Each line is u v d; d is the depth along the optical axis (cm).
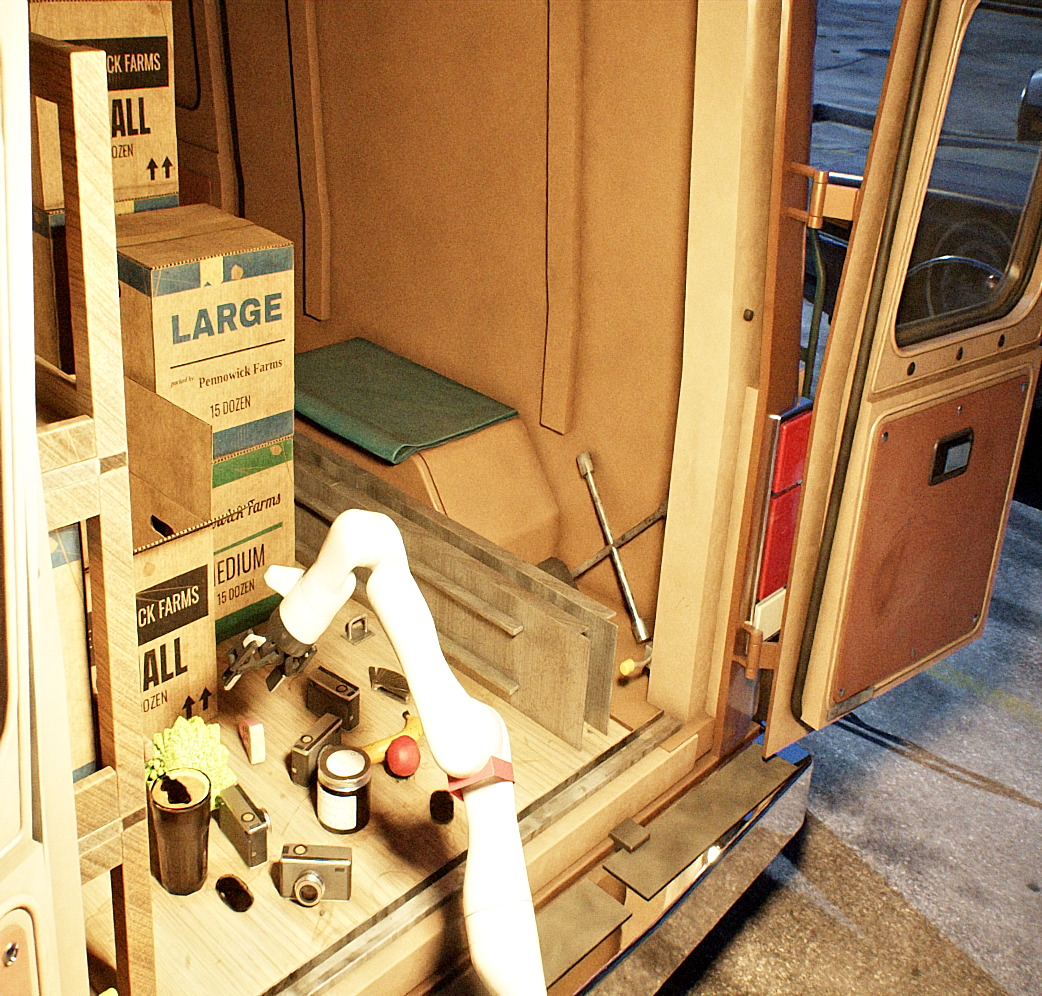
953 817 314.1
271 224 341.0
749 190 210.0
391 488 268.1
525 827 210.3
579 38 244.0
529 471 284.4
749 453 225.1
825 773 325.8
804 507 224.3
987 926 281.6
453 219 288.0
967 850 303.6
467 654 244.6
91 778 153.5
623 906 208.9
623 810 225.0
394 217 303.0
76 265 134.1
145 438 226.4
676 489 230.5
